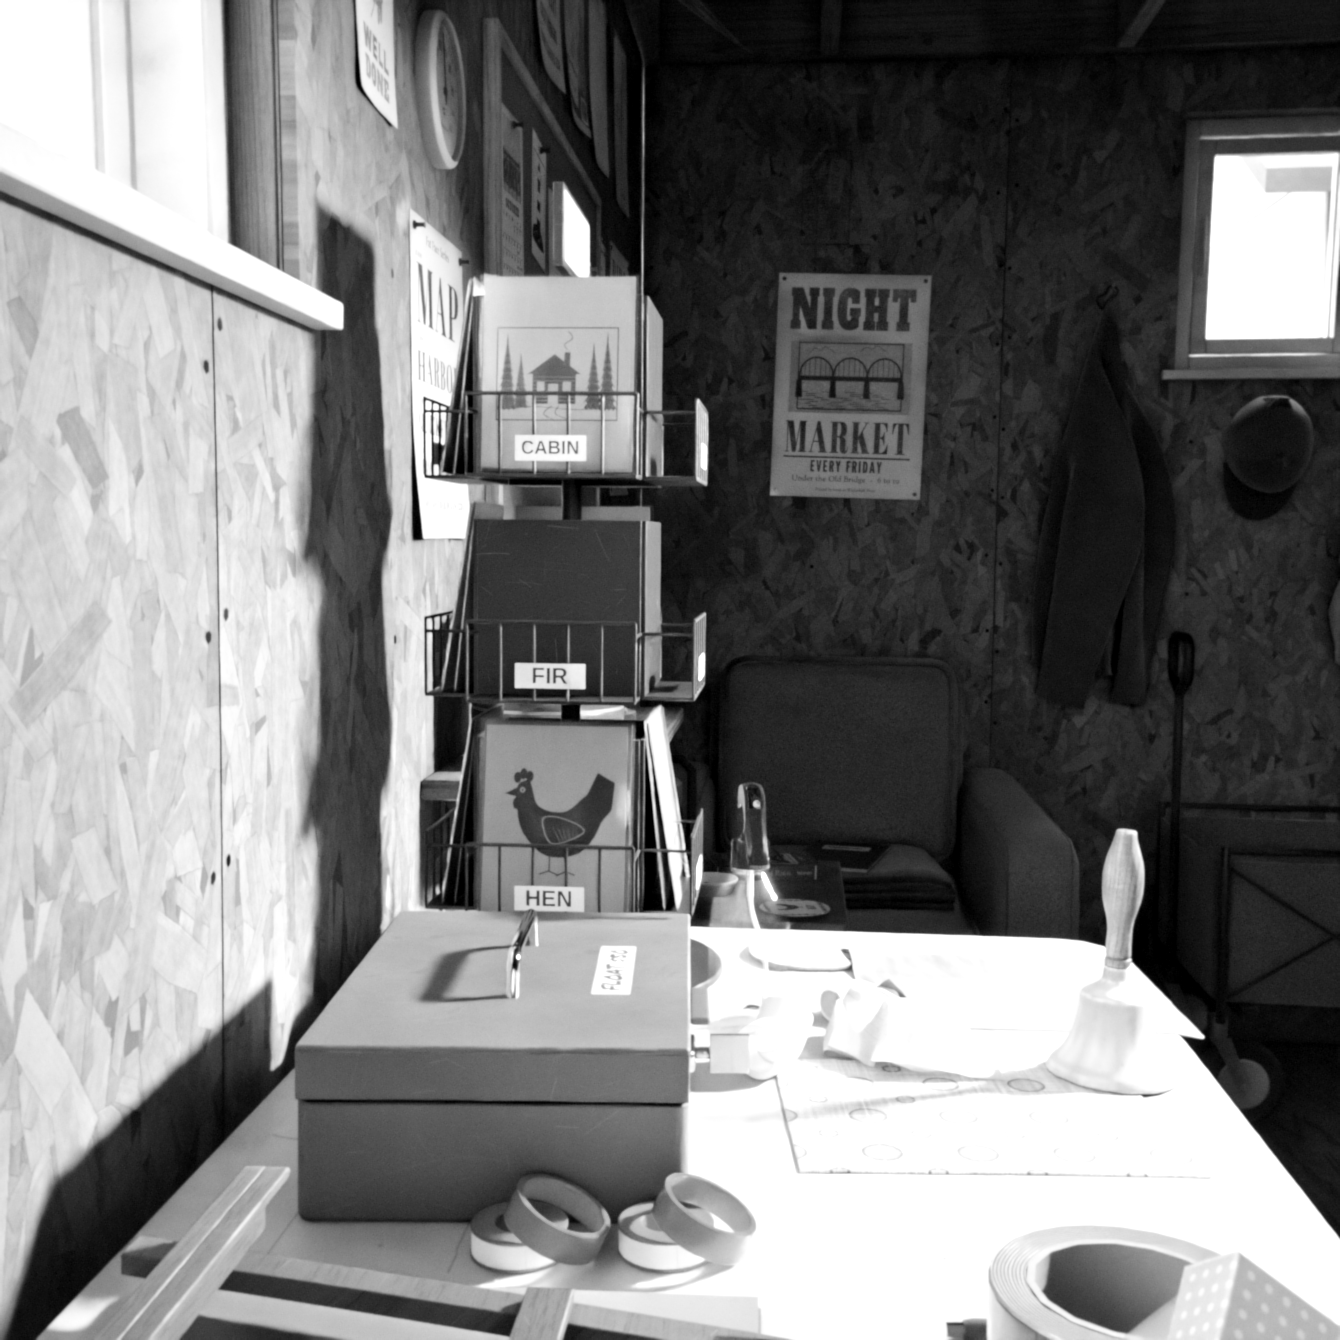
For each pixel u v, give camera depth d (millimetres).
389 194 1301
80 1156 767
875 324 3339
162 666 849
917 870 2779
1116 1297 648
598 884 1132
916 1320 692
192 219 1034
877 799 3094
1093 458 3208
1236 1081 2894
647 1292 697
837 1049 1034
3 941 687
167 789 859
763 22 3272
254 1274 669
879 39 3256
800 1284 723
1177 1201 820
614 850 1147
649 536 1175
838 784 3121
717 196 3346
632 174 3151
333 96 1146
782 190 3334
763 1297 710
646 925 1017
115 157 1035
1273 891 2856
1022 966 1257
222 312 931
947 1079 991
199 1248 628
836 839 3107
